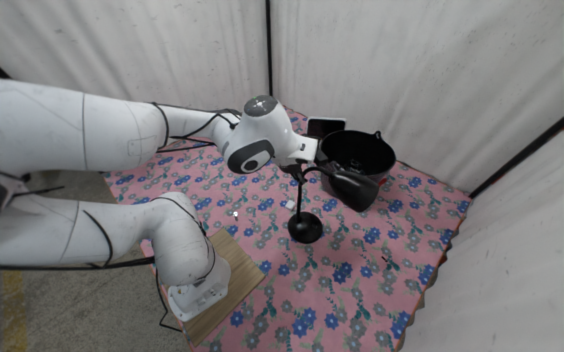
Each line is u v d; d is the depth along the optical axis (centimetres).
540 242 41.6
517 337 33.1
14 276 156.8
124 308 140.6
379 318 67.6
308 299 71.3
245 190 105.2
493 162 89.8
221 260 70.8
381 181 90.5
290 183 108.3
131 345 127.6
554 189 51.4
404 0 83.3
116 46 92.2
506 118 80.4
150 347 126.7
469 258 64.1
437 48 83.4
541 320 31.5
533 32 67.2
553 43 66.3
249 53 138.3
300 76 139.5
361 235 87.6
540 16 65.0
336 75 120.5
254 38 134.7
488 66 76.6
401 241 85.7
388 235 87.6
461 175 101.0
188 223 48.3
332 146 105.5
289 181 109.3
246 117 39.7
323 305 70.0
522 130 79.0
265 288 73.7
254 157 42.4
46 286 151.4
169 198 51.1
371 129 121.9
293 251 82.9
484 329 39.3
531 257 41.9
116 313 138.8
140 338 129.7
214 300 69.5
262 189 105.6
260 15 129.2
